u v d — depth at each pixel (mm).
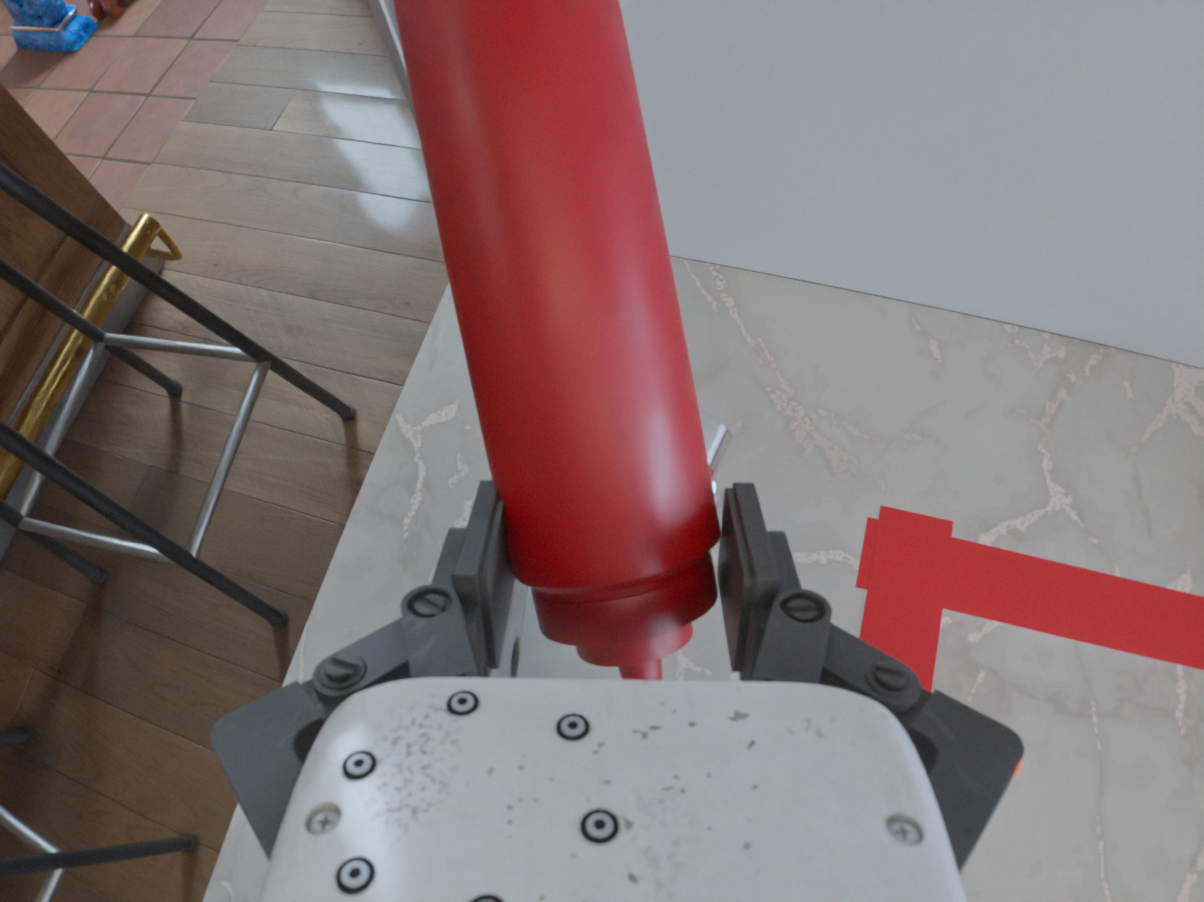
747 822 103
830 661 149
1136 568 337
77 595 1227
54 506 1299
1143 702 314
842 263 390
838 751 115
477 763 112
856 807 106
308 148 1580
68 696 1160
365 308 1397
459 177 168
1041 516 351
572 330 167
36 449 739
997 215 327
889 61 275
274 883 97
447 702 124
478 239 169
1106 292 347
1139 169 280
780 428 381
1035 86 264
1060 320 376
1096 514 349
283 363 1117
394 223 1470
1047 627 331
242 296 1439
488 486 190
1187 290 327
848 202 350
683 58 302
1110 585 335
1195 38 224
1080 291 353
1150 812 296
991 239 342
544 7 158
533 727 119
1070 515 350
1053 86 261
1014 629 332
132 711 1142
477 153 164
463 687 128
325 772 112
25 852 1065
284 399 1337
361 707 124
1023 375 380
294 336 1388
